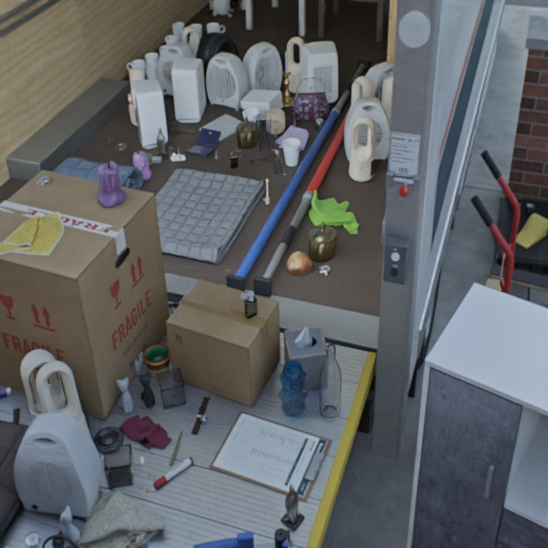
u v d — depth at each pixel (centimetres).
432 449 224.8
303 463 227.6
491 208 501.7
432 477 230.3
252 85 420.2
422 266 252.5
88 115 393.8
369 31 504.4
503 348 213.0
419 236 232.3
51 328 230.7
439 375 210.0
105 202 242.6
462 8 255.8
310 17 528.5
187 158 376.7
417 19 193.8
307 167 357.8
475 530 230.2
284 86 440.1
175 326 243.2
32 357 226.0
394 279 232.8
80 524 213.9
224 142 388.7
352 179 356.4
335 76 413.1
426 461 228.6
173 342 247.4
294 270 298.5
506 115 606.1
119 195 244.1
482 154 306.3
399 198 223.0
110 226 234.9
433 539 243.3
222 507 217.0
